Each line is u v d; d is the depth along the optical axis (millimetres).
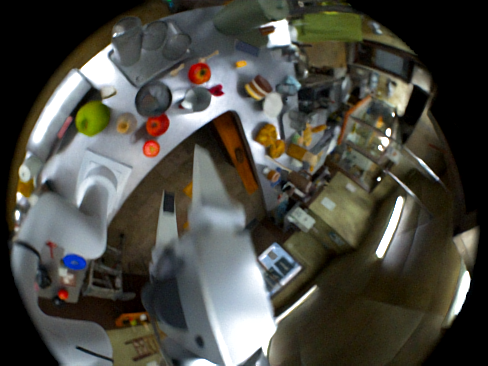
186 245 55
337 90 913
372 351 243
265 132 569
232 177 2046
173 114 304
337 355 444
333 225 2207
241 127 517
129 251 1515
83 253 116
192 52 165
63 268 188
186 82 247
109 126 192
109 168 254
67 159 133
